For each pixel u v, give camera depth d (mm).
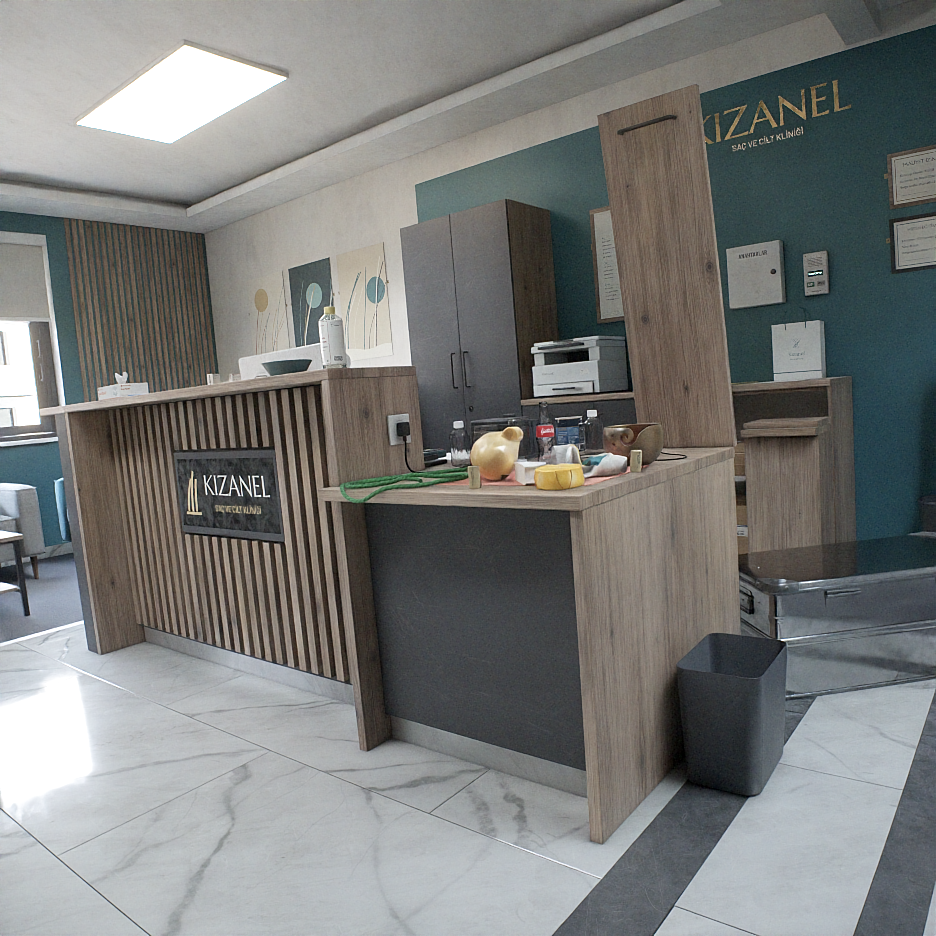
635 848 1479
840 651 2094
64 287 5569
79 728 2286
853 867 1347
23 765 2047
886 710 1964
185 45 3376
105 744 2158
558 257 4321
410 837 1585
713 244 1996
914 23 3053
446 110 4174
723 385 2087
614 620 1533
